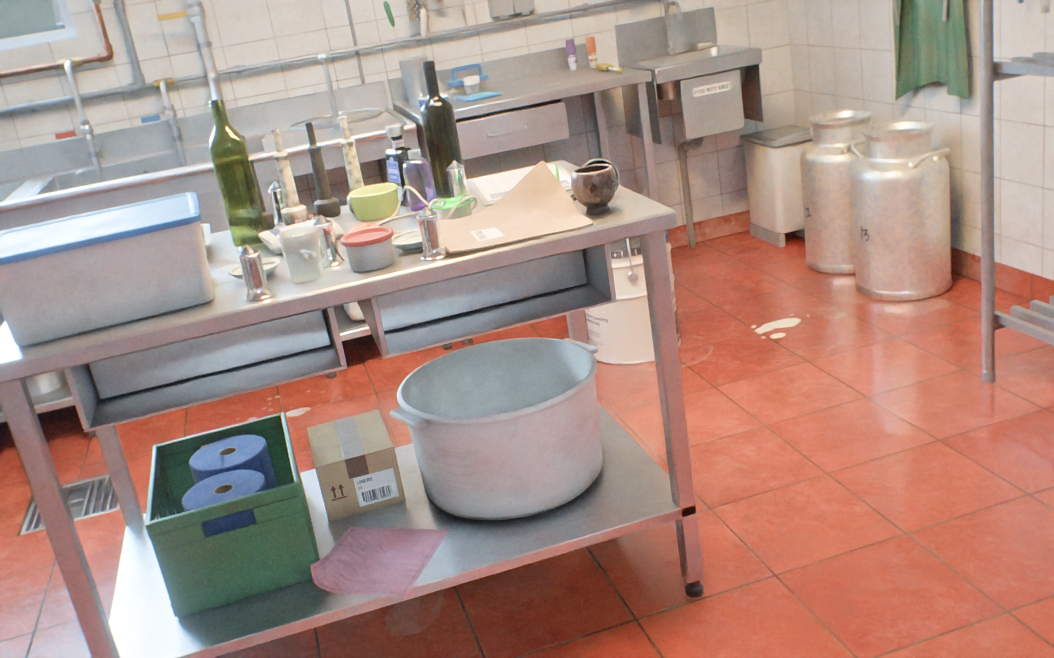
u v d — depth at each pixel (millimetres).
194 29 3924
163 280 1798
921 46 3652
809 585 2226
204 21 3849
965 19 3501
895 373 3147
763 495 2601
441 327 2052
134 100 3935
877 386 3083
